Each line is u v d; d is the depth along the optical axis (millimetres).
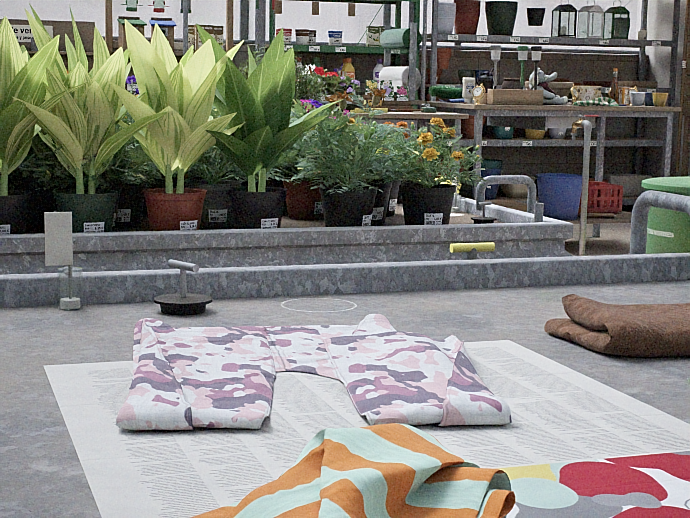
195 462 844
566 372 1125
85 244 2531
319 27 8899
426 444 756
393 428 776
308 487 744
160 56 2609
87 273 1429
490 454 874
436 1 8527
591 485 811
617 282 1639
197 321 1329
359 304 1446
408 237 2757
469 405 940
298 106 3095
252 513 699
